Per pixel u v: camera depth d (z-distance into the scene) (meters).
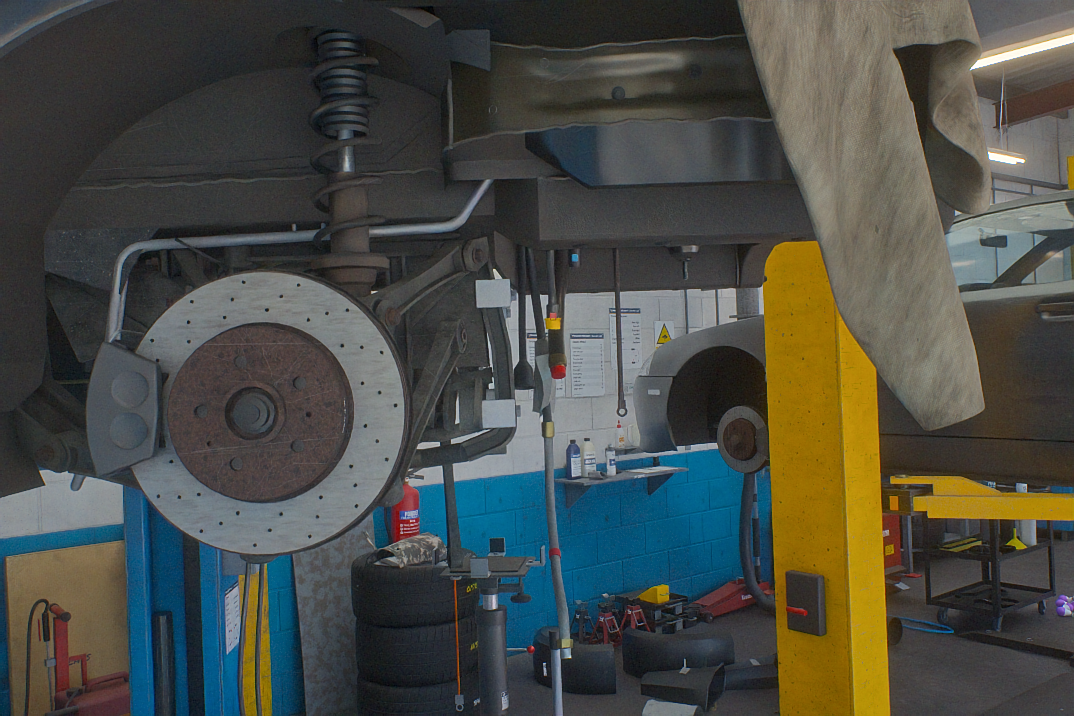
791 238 1.428
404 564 4.750
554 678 3.213
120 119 1.405
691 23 1.187
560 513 6.375
